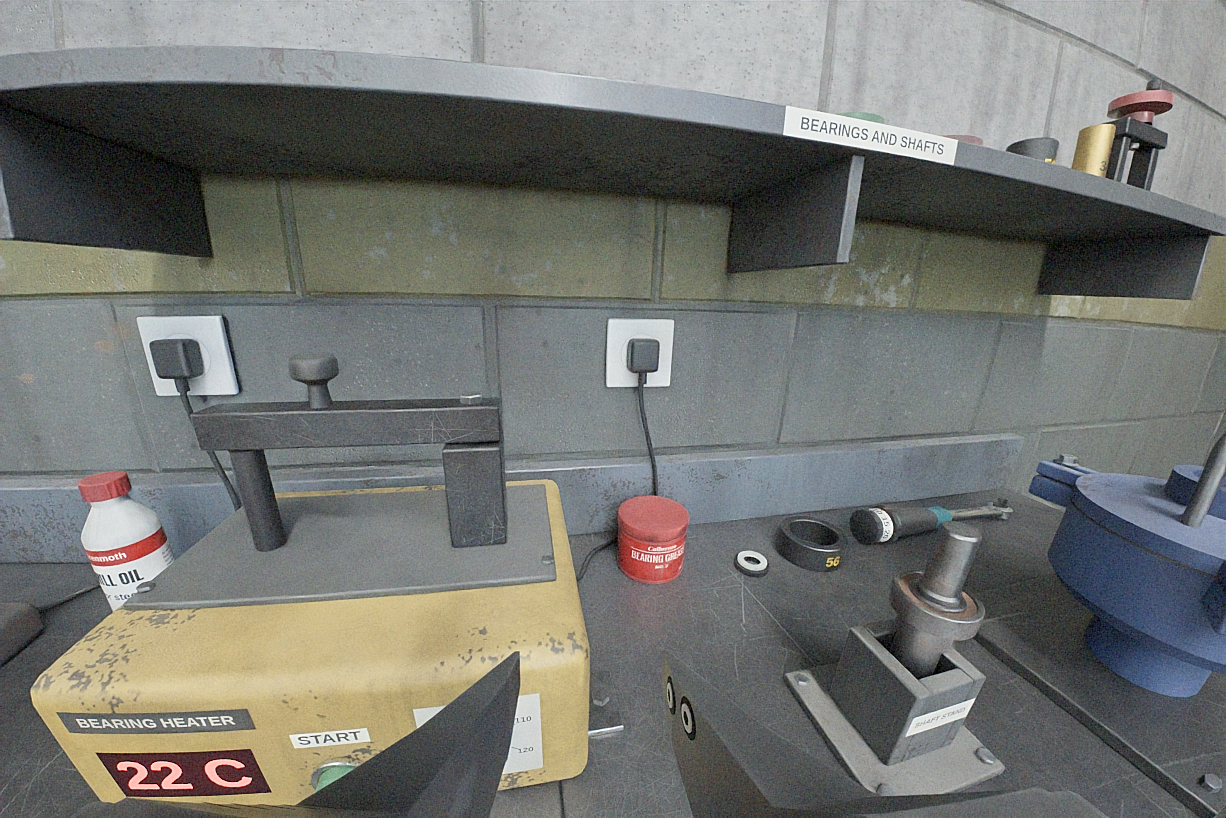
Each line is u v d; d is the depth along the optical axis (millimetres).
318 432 252
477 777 73
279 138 283
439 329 447
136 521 324
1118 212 373
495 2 369
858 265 527
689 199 460
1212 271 694
